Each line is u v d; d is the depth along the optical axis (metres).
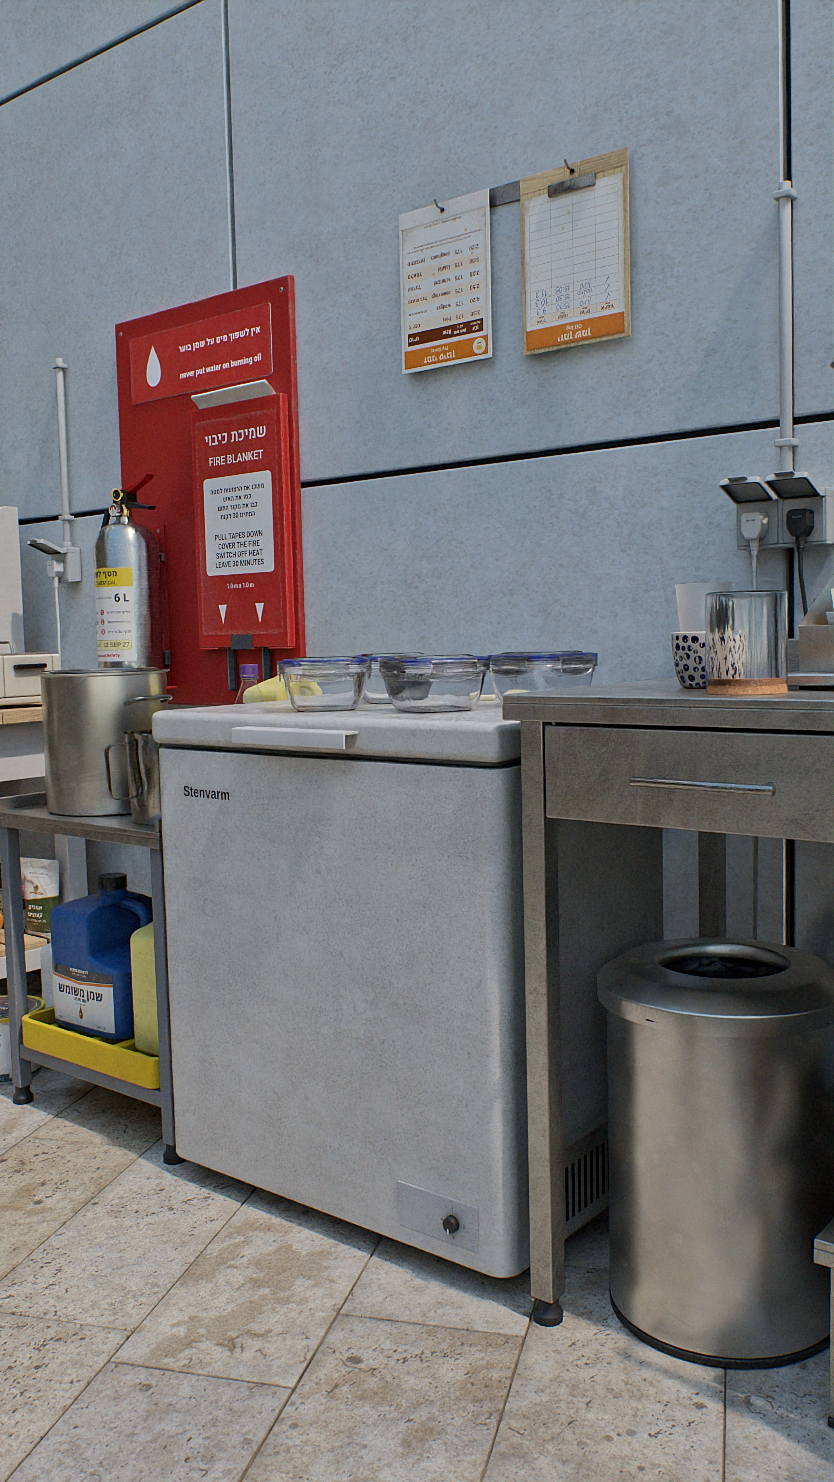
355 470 2.621
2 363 3.412
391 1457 1.422
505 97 2.314
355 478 2.648
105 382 3.131
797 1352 1.583
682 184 2.103
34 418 3.336
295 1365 1.608
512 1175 1.725
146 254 2.995
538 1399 1.523
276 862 1.952
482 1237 1.743
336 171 2.591
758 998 1.544
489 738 1.666
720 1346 1.574
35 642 3.411
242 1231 1.976
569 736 1.573
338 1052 1.897
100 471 3.171
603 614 2.265
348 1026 1.879
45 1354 1.645
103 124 3.062
